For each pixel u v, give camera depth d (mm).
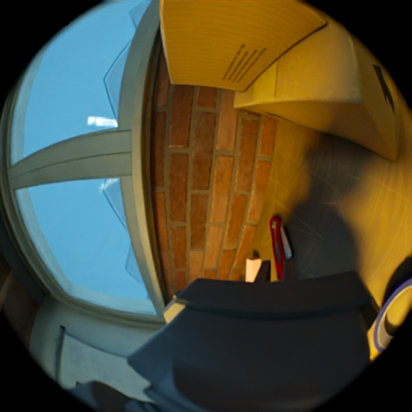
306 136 198
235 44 59
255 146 366
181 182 391
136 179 334
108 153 346
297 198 241
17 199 305
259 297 51
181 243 484
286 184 275
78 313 723
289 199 266
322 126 112
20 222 349
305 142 204
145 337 772
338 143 131
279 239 282
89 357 377
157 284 524
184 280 581
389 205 58
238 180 406
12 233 309
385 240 60
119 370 401
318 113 76
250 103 139
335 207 151
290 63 56
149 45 172
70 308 719
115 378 317
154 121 309
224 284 68
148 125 308
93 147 327
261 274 91
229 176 398
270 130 348
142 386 337
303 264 211
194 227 461
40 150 271
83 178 375
